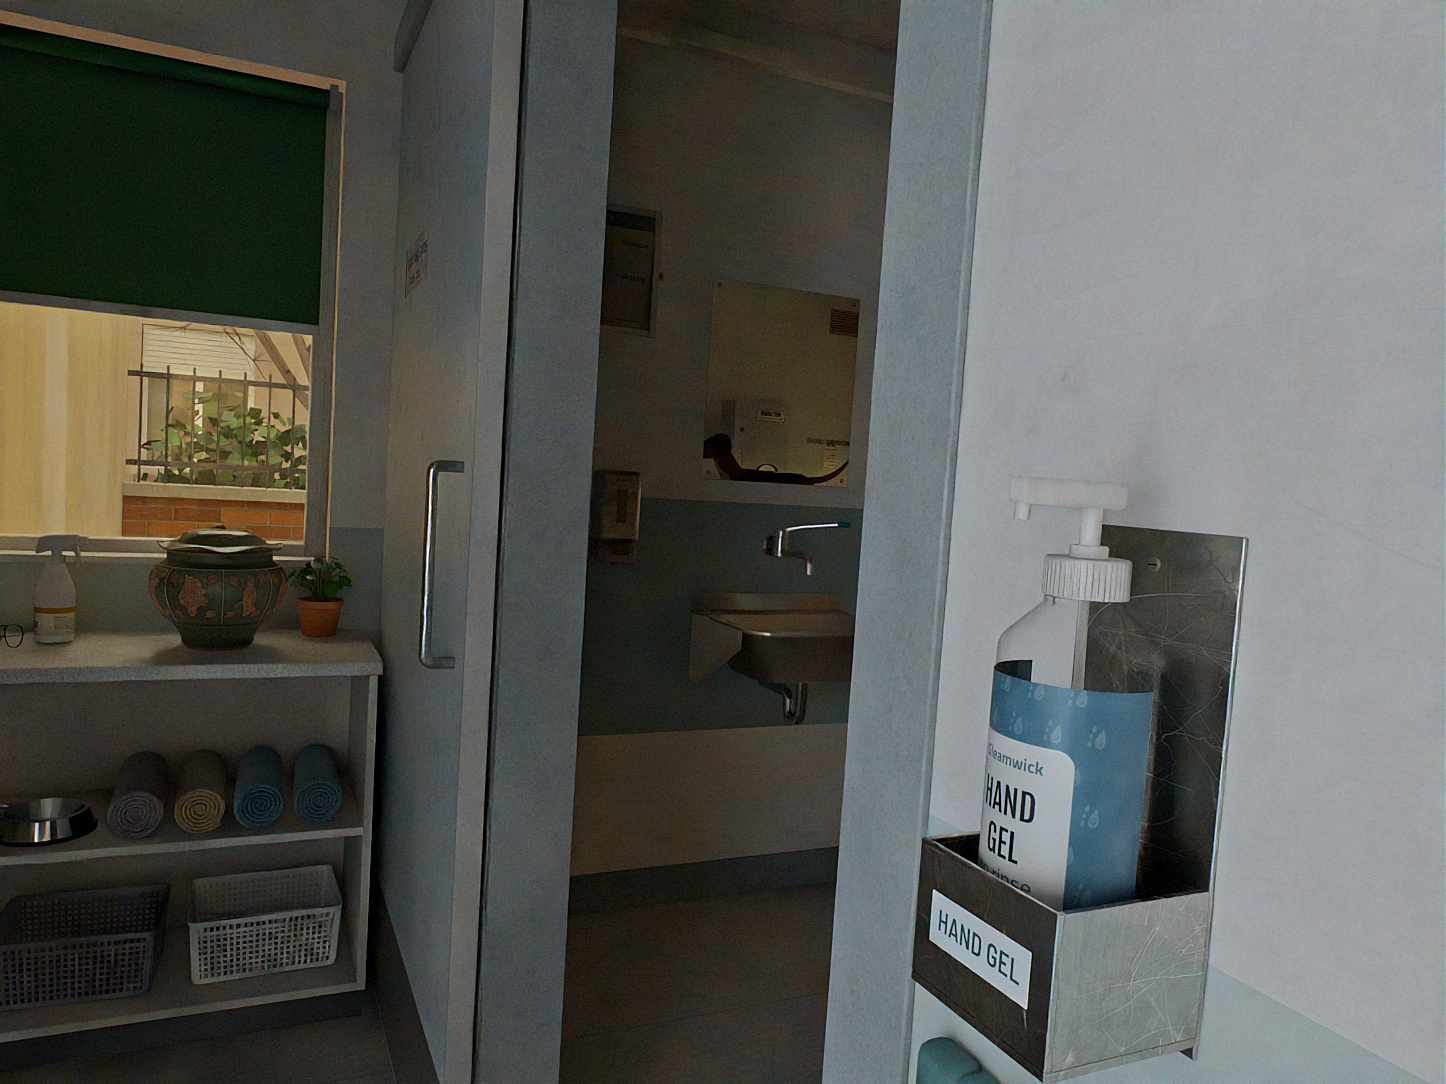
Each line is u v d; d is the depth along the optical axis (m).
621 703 2.806
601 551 2.675
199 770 2.175
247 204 2.370
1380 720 0.344
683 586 2.853
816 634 2.570
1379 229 0.350
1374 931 0.344
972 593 0.539
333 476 2.446
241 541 2.110
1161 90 0.436
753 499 2.922
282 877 2.466
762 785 3.017
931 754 0.563
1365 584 0.350
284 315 2.421
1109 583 0.396
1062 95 0.490
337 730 2.489
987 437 0.532
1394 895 0.339
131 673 1.933
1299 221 0.377
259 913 2.451
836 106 2.923
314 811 2.156
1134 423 0.444
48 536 2.087
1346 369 0.359
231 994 2.100
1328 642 0.362
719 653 2.701
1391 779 0.341
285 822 2.154
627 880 2.855
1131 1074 0.435
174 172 2.303
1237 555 0.393
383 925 2.195
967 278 0.546
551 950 1.584
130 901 2.333
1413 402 0.338
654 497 2.795
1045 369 0.495
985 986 0.401
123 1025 2.034
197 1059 2.033
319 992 2.149
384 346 2.469
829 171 2.932
